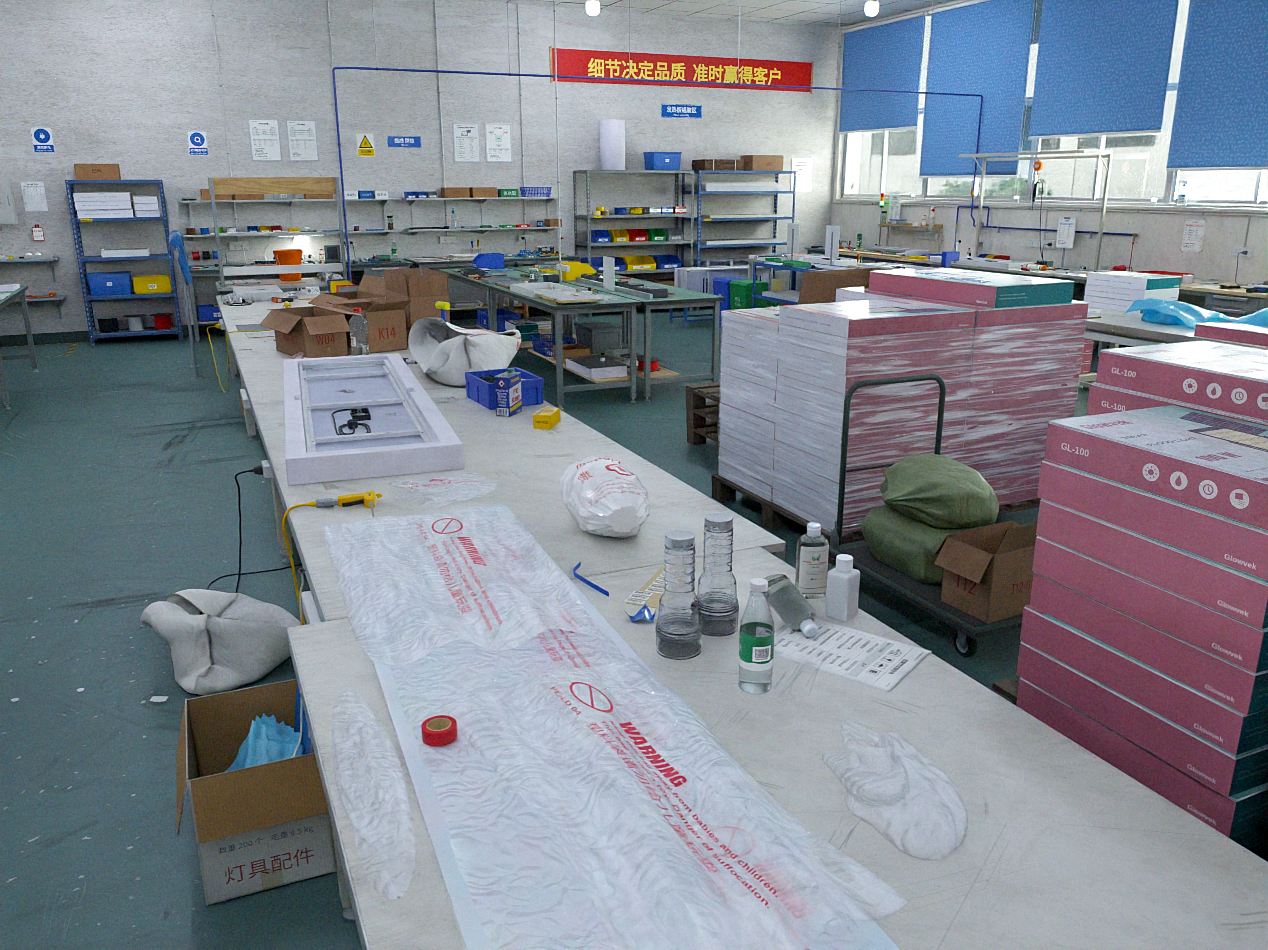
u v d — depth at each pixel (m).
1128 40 9.366
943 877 1.332
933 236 12.186
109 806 2.662
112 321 10.437
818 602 2.211
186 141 10.536
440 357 4.574
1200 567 1.766
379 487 3.058
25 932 2.209
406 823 1.404
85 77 10.010
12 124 9.859
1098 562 1.983
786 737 1.672
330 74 10.945
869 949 1.198
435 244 11.914
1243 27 8.346
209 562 4.392
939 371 4.343
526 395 4.161
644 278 13.168
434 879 1.331
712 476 5.248
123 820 2.603
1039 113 10.441
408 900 1.291
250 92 10.665
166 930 2.217
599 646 1.989
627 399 7.696
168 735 3.008
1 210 9.903
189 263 10.859
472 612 2.114
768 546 2.566
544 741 1.640
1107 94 9.652
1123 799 1.498
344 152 11.218
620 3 11.574
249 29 10.503
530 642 2.007
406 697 1.792
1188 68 8.847
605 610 2.173
